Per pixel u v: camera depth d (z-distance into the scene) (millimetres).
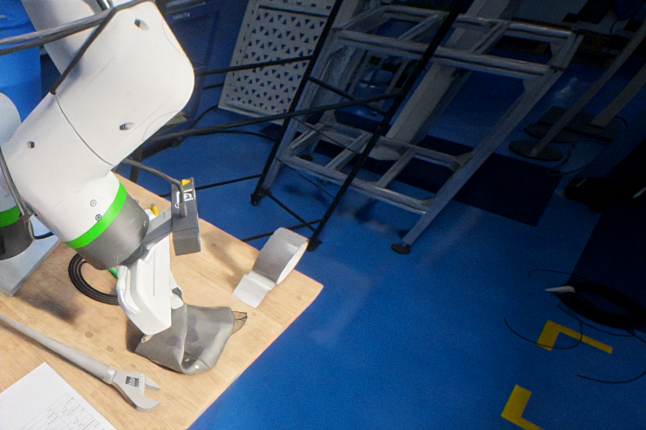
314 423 1540
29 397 576
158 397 577
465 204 2504
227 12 5463
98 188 457
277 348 1772
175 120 2862
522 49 4333
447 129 3173
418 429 1527
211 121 3258
